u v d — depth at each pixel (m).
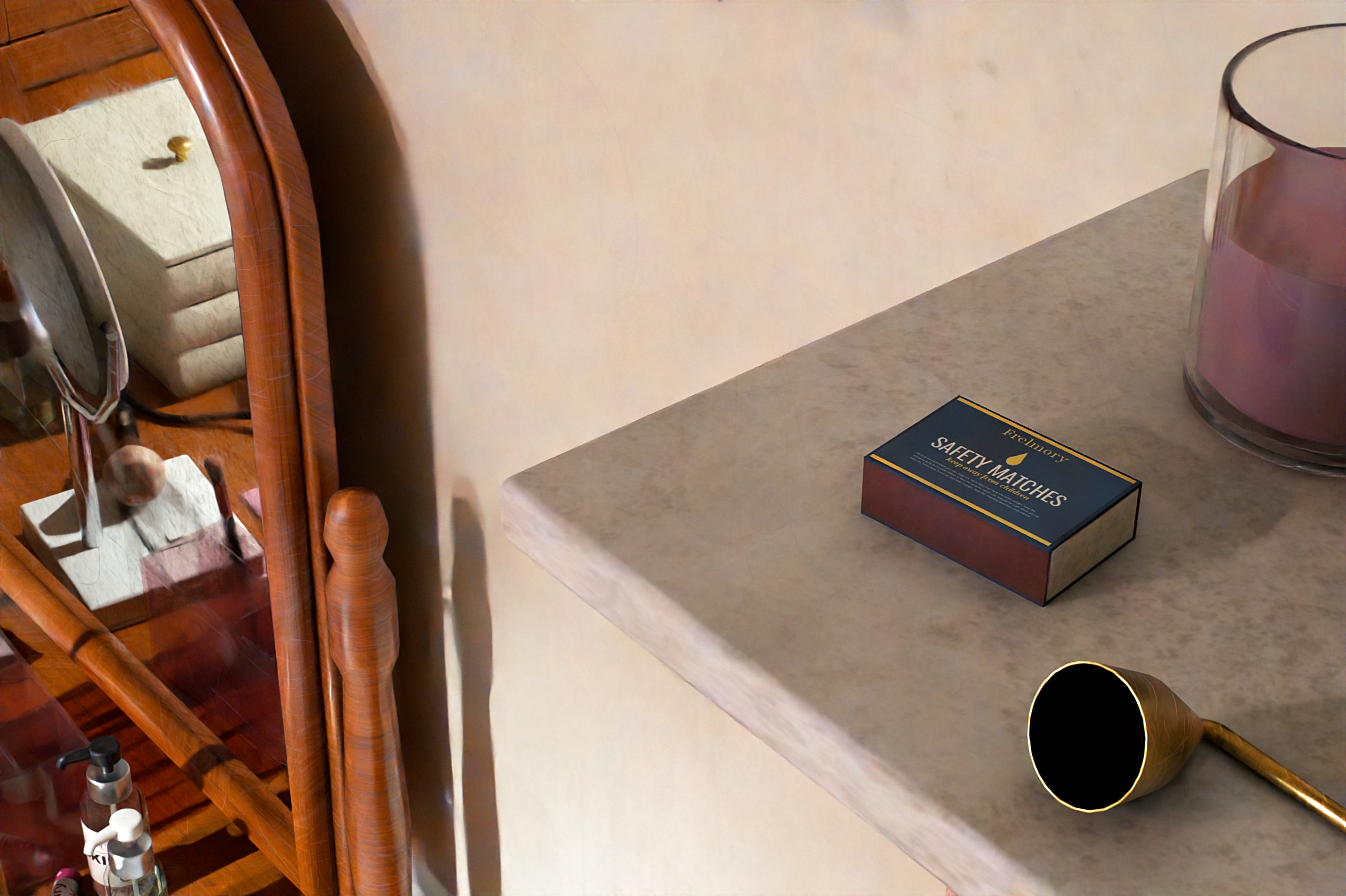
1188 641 0.620
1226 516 0.662
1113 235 0.777
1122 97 0.834
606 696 1.244
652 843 1.260
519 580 1.271
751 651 0.617
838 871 1.136
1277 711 0.600
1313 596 0.635
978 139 0.895
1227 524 0.659
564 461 0.680
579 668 1.255
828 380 0.712
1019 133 0.878
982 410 0.669
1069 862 0.559
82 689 1.633
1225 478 0.675
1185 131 0.818
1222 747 0.587
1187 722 0.566
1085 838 0.565
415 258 1.237
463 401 1.250
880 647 0.618
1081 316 0.740
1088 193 0.862
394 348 1.287
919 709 0.600
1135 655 0.616
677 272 1.068
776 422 0.695
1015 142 0.881
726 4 0.979
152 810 1.543
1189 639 0.621
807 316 1.009
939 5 0.887
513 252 1.165
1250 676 0.610
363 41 1.203
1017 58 0.866
